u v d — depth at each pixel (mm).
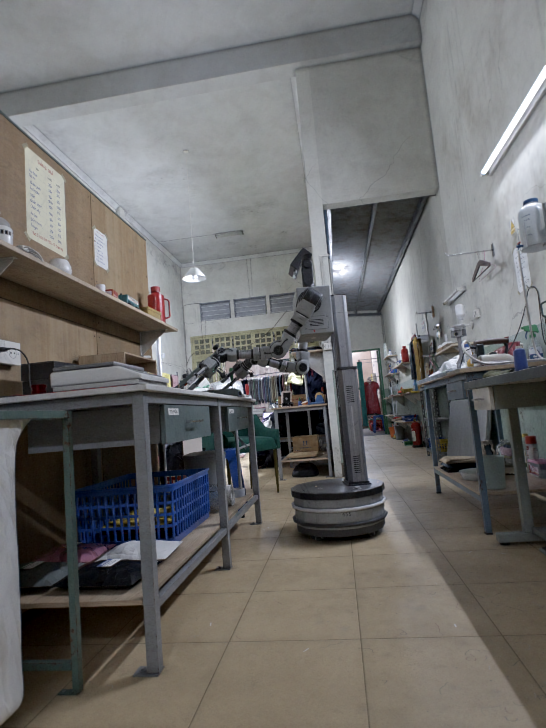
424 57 4937
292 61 5139
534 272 2865
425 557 2055
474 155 3718
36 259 1683
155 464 3120
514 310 3233
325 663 1260
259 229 10433
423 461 5442
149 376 1460
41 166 2151
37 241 2065
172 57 5319
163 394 1523
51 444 1564
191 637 1481
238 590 1853
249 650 1366
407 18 4998
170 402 1580
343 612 1569
